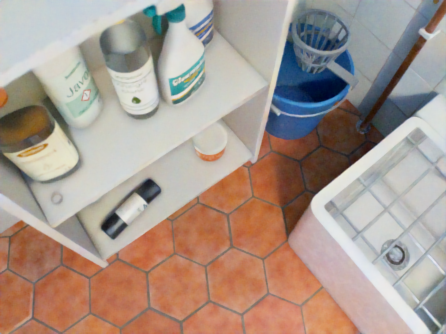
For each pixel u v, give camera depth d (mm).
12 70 355
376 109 1129
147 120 765
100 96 749
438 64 897
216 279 1039
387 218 1089
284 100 975
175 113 773
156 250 1069
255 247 1079
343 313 1003
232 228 1101
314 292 1029
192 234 1091
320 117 1097
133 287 1025
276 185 1160
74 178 709
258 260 1063
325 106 981
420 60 938
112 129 755
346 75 1004
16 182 627
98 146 738
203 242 1082
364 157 850
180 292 1022
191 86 751
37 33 370
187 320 992
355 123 1257
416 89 1005
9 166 648
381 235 1067
